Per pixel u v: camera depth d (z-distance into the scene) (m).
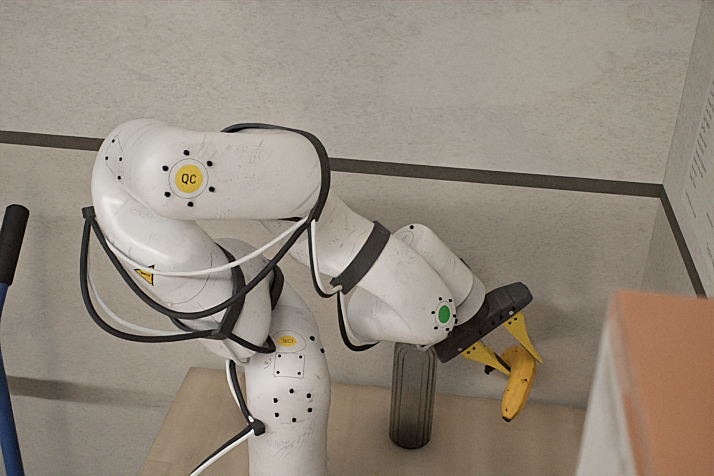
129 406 1.606
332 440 1.366
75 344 1.554
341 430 1.386
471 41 1.215
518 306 1.176
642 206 1.296
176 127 0.843
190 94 1.305
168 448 1.340
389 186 1.333
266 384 0.990
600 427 0.302
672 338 0.278
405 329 1.032
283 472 1.054
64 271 1.484
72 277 1.488
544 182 1.298
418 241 1.091
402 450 1.351
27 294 1.516
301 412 1.005
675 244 1.176
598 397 0.311
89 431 1.647
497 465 1.330
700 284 1.047
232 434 1.371
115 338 1.537
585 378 1.451
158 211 0.830
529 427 1.406
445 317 1.034
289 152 0.873
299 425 1.018
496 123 1.266
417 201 1.339
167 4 1.246
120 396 1.598
